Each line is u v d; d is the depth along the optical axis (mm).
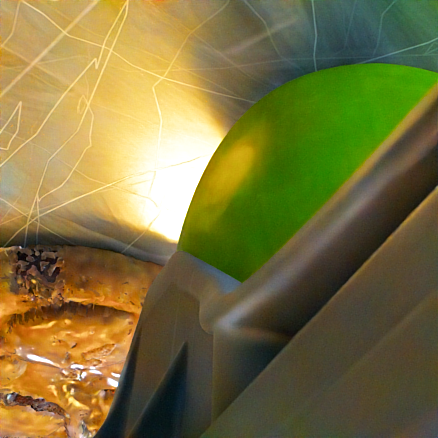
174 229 214
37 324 217
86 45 177
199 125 192
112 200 207
